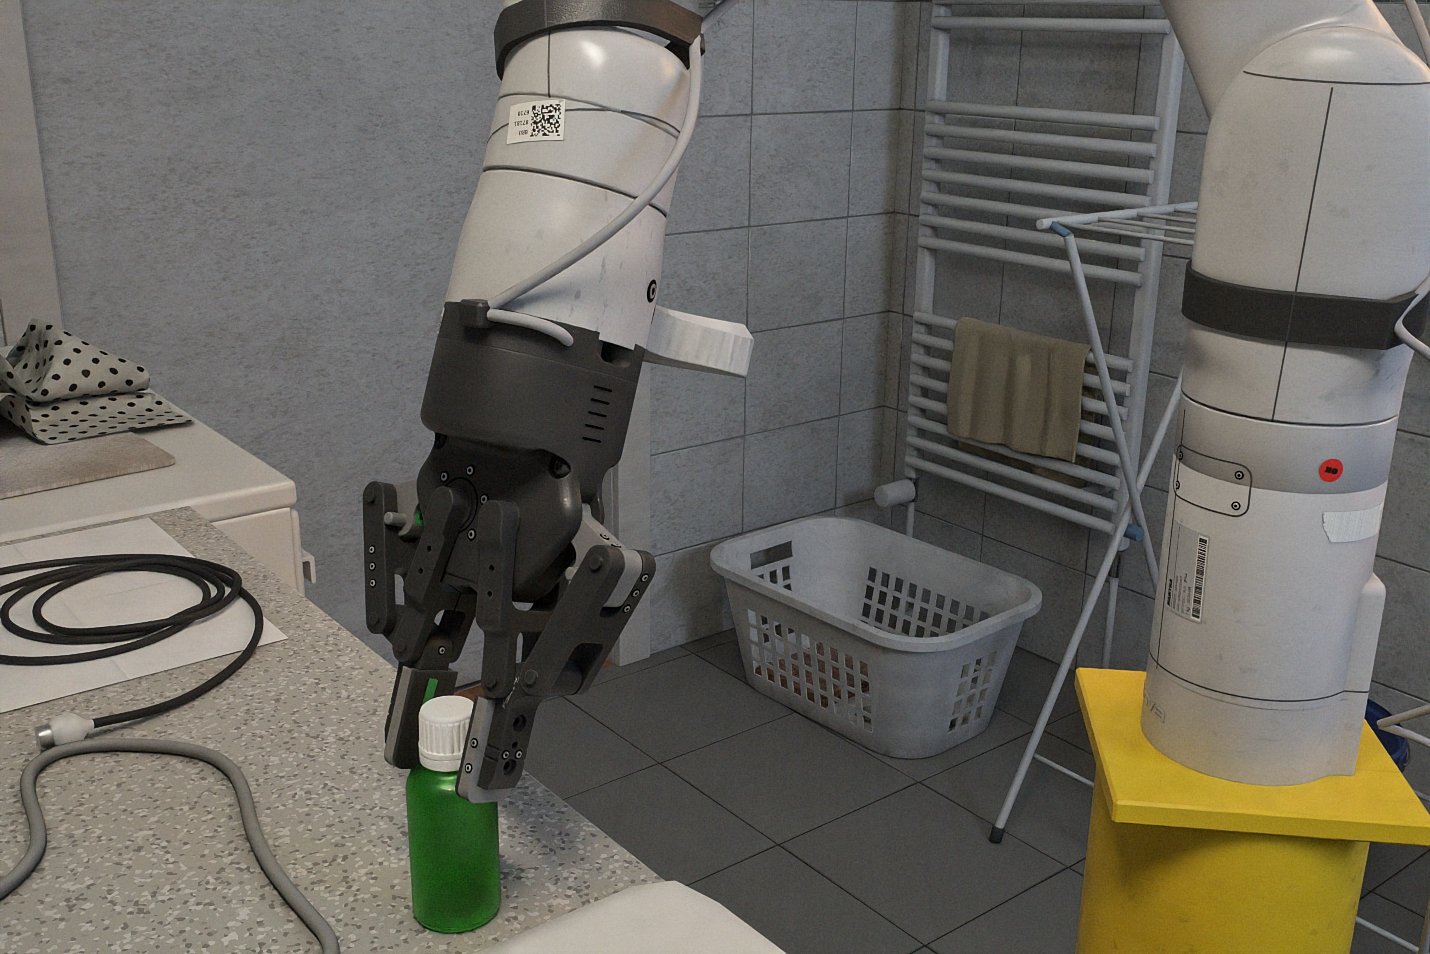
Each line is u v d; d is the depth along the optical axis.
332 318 2.244
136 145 1.995
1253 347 0.591
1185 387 0.634
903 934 1.914
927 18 2.686
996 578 2.504
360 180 2.215
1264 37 0.622
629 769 2.321
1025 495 2.601
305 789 0.618
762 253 2.655
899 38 2.733
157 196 2.030
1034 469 2.602
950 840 2.135
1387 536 2.154
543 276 0.472
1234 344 0.595
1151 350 2.426
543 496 0.492
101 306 2.021
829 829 2.160
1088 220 1.908
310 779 0.627
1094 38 2.403
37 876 0.554
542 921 0.531
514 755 0.501
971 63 2.622
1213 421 0.614
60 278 1.977
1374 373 0.582
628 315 0.497
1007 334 2.552
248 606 0.805
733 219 2.591
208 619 0.787
